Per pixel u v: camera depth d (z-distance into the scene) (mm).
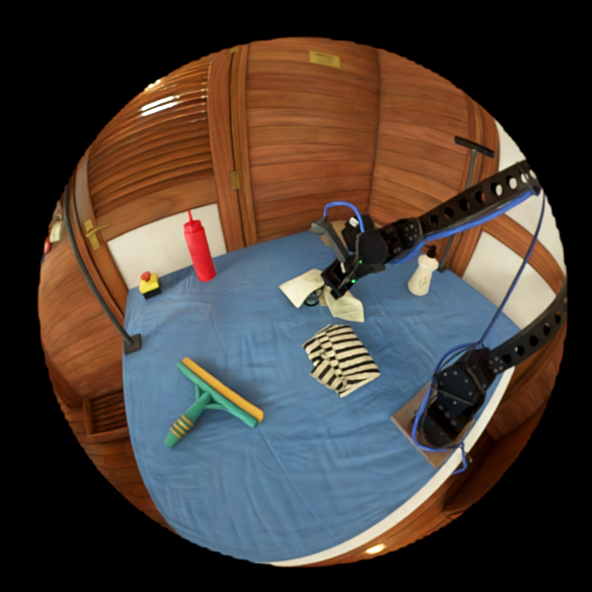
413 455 322
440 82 403
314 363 477
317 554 175
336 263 501
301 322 582
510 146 355
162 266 857
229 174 770
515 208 532
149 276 623
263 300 644
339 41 385
